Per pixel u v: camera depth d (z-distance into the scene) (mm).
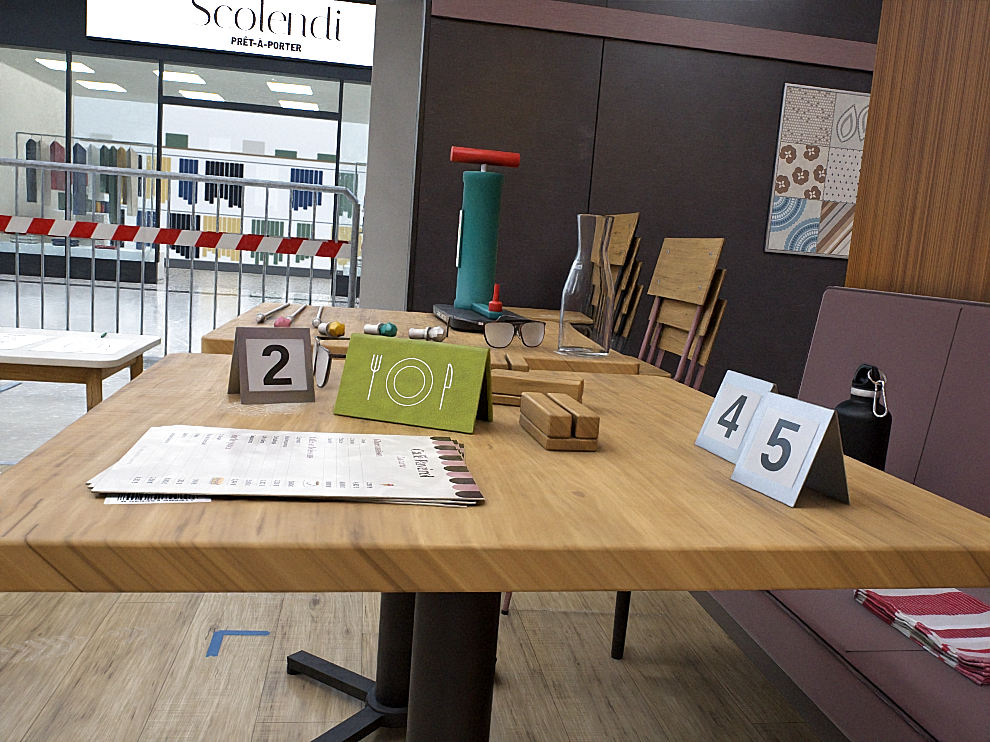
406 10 4004
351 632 1876
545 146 3022
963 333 1390
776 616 1081
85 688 1564
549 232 3074
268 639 1812
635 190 3099
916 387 1482
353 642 1830
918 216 1644
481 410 698
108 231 3975
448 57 2920
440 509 462
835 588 456
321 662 1646
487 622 711
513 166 1593
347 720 1443
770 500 531
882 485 591
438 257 3026
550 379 773
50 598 1917
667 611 2122
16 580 373
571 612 2072
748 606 1157
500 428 679
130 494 443
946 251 1558
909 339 1523
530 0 2914
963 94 1533
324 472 500
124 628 1807
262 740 1451
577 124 3027
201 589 389
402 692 1476
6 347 2199
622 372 1162
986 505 1277
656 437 692
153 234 4009
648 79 3040
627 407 819
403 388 671
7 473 462
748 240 3198
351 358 688
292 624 1891
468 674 709
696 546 436
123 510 419
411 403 666
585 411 632
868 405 1324
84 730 1435
